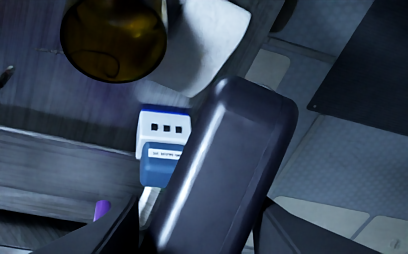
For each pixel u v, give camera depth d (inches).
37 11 16.86
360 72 66.52
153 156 17.99
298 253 3.98
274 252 4.71
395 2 59.91
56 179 22.08
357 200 84.70
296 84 67.10
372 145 76.12
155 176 17.87
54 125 20.23
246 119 5.01
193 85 18.56
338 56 64.64
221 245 4.99
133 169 22.06
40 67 18.35
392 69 66.62
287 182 80.08
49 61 18.21
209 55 17.67
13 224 22.29
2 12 16.77
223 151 5.00
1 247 21.29
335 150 76.15
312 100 69.04
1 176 21.68
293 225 4.66
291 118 5.08
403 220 89.62
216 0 16.64
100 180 22.35
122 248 4.99
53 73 18.57
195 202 4.98
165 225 4.98
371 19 61.22
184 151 5.12
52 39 17.63
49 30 17.38
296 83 66.99
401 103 70.73
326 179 80.41
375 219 88.65
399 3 60.04
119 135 20.88
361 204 85.53
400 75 67.41
